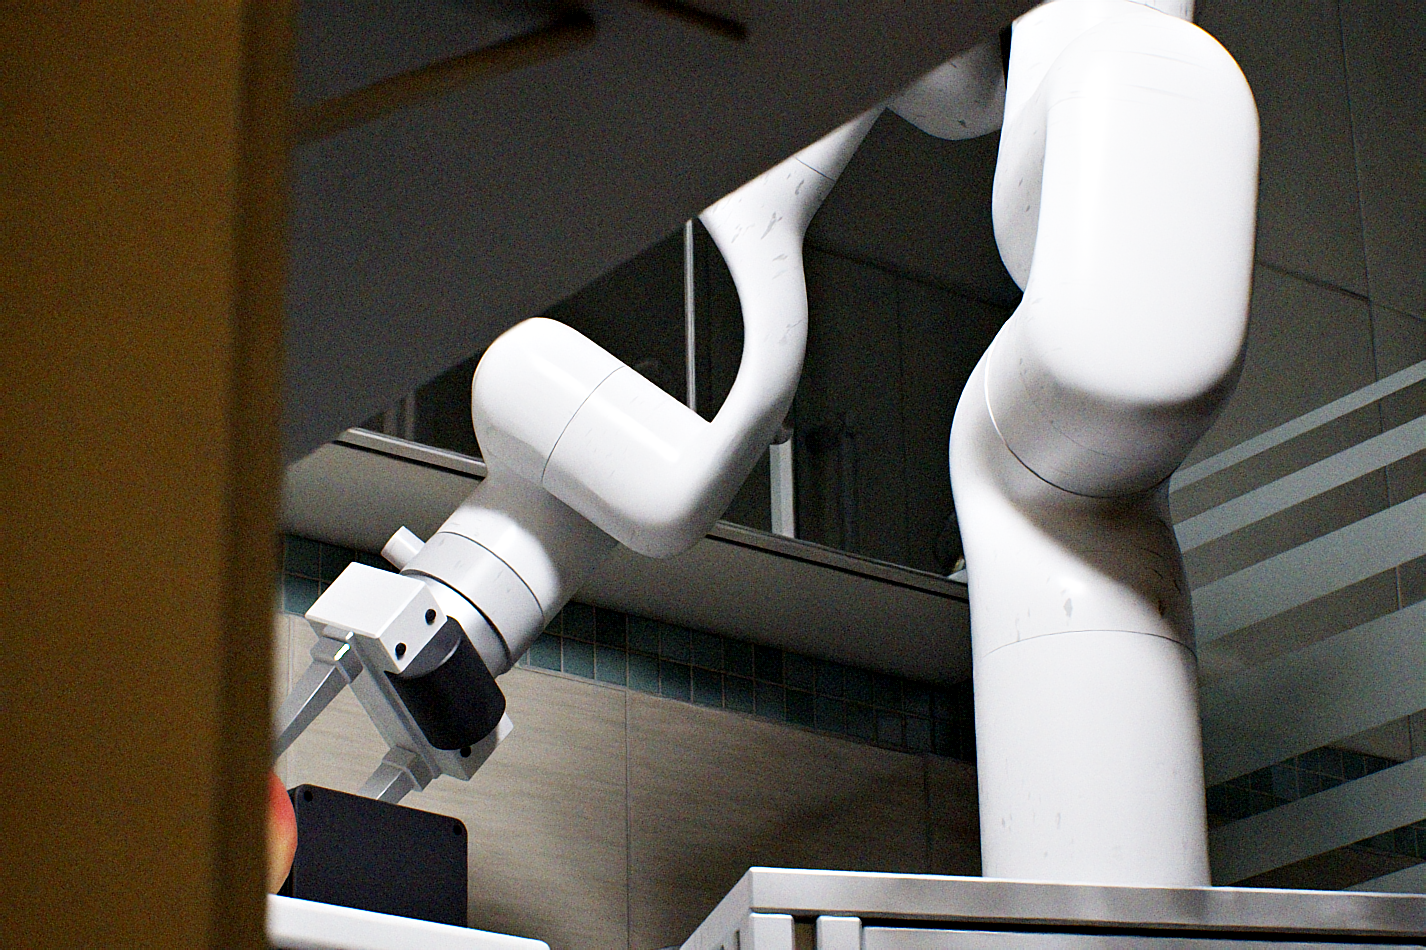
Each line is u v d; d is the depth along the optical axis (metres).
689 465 1.764
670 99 0.682
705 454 1.761
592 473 1.776
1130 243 1.460
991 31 0.660
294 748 2.158
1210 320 1.457
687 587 2.304
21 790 0.343
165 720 0.355
